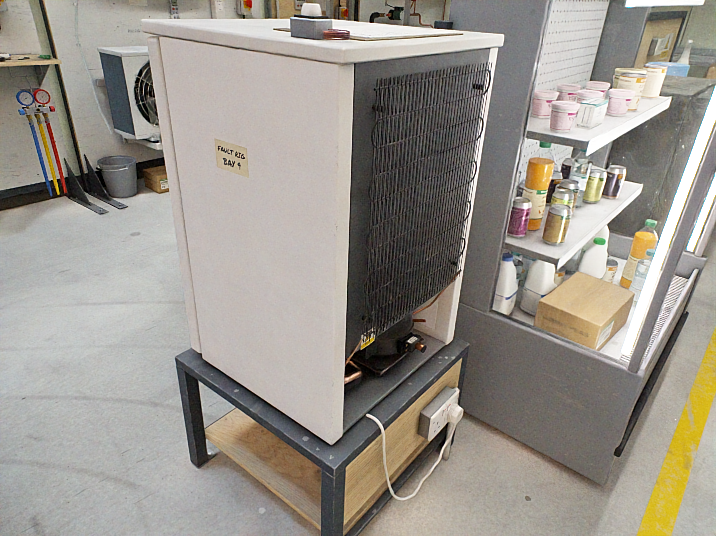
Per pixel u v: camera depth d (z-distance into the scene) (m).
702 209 2.026
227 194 1.101
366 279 1.026
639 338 1.385
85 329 2.273
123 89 3.302
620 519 1.558
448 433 1.661
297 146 0.920
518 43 1.317
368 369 1.417
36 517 1.489
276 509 1.532
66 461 1.658
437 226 1.187
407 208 1.066
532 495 1.614
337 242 0.949
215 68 0.984
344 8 4.976
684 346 2.352
